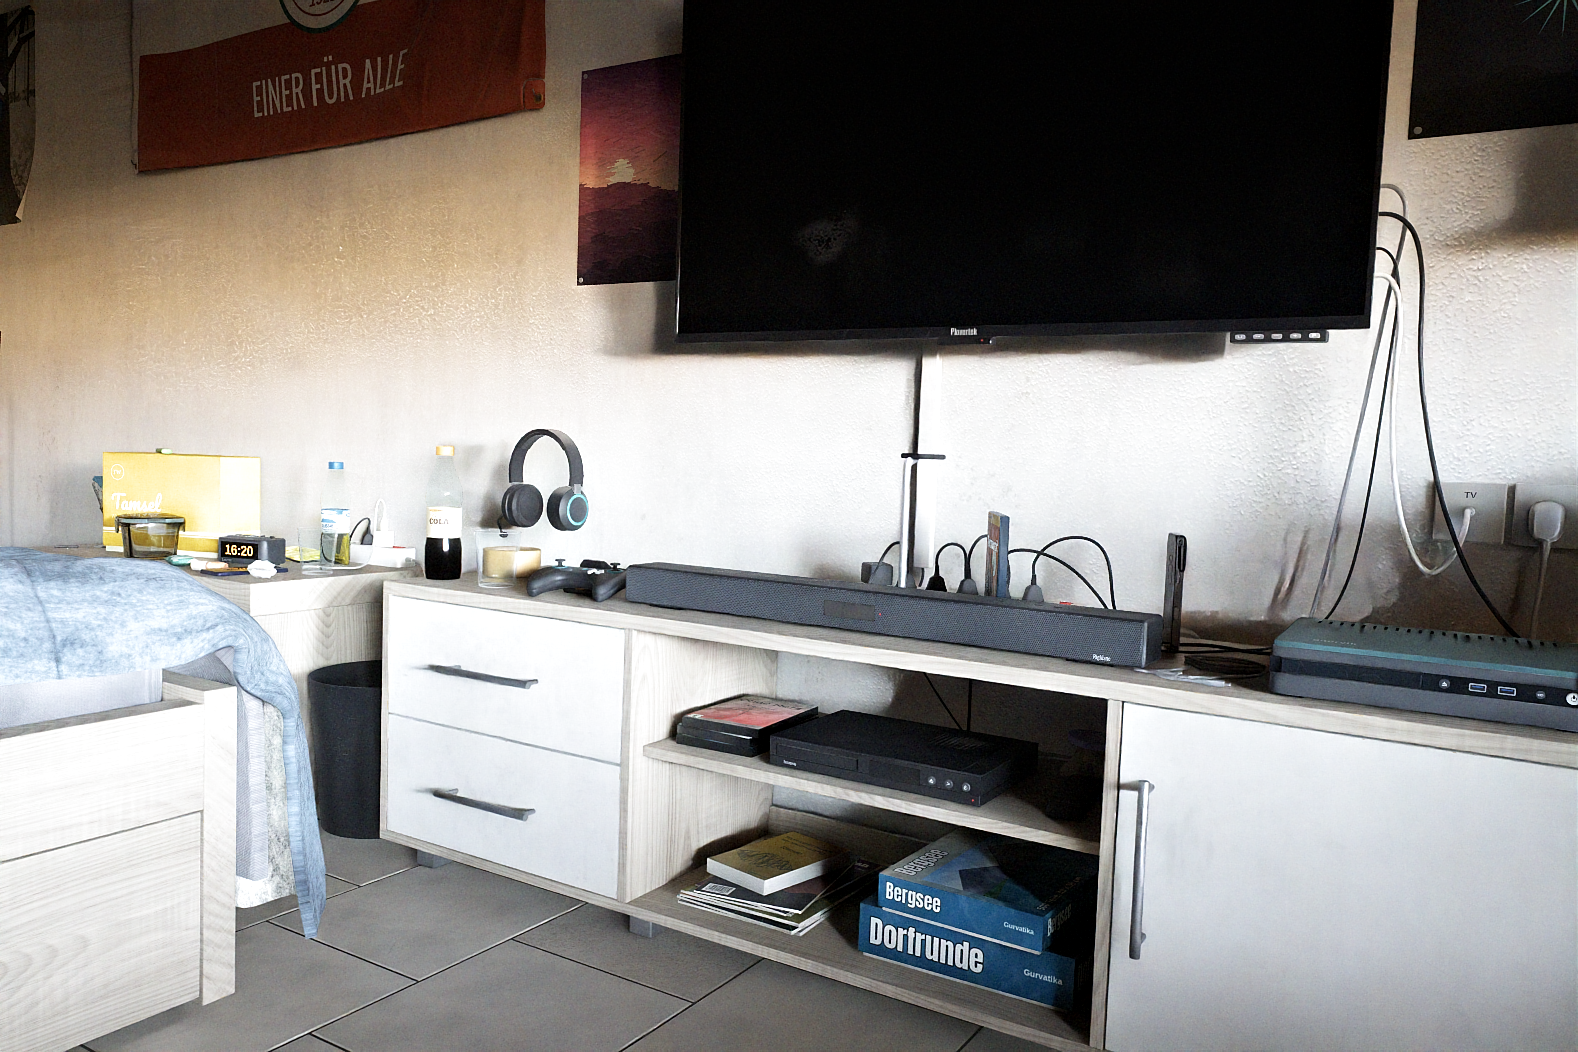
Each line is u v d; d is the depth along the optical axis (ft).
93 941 4.537
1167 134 5.263
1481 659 3.884
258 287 9.439
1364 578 5.238
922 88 5.890
